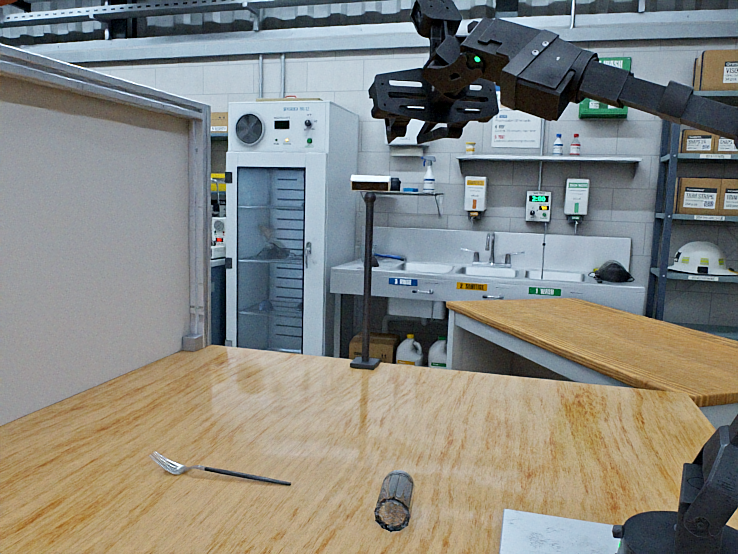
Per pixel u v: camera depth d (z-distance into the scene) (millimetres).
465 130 3892
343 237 3918
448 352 2489
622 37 3522
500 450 968
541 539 684
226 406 1132
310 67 4131
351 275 3530
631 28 3503
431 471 886
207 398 1172
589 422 1102
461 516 761
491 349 2518
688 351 1732
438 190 3987
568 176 3750
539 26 3694
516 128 3798
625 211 3681
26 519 718
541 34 547
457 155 3729
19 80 991
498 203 3888
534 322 2093
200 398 1171
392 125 692
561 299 2613
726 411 1371
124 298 1293
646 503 804
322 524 733
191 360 1435
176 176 1453
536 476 878
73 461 879
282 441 978
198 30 4521
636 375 1473
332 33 4075
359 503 786
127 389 1209
